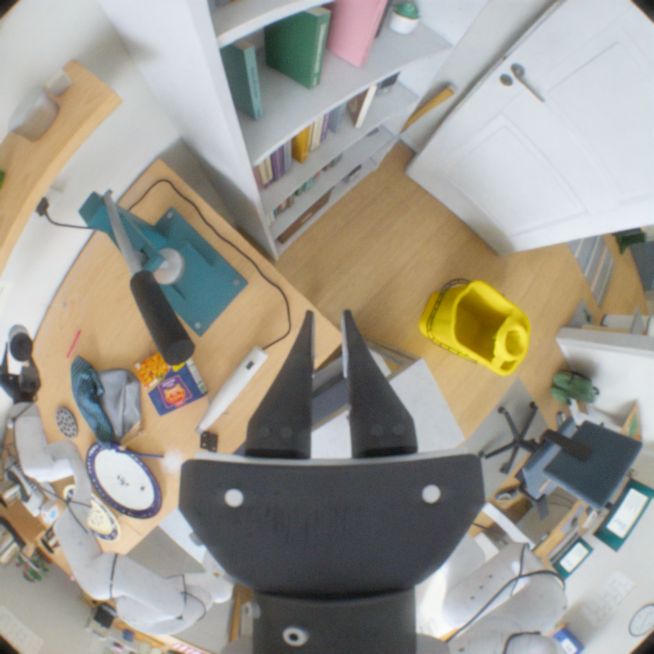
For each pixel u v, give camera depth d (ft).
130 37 0.578
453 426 2.729
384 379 0.370
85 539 0.892
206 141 1.454
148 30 0.487
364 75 1.551
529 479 3.863
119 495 1.892
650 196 1.397
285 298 1.971
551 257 5.494
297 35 1.041
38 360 1.758
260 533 0.222
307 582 0.188
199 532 0.222
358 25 1.125
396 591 0.175
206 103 0.901
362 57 1.427
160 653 2.010
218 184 2.579
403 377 2.627
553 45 0.986
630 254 6.066
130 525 1.948
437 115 3.696
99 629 1.454
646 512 2.380
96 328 1.835
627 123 1.034
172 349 0.569
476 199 4.301
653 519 2.019
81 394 1.756
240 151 1.274
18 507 1.582
